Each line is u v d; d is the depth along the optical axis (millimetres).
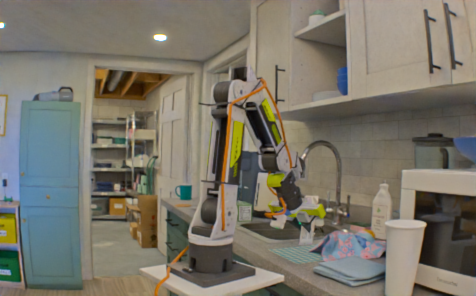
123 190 6478
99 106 6718
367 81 1115
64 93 3021
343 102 1246
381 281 845
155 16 2410
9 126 2999
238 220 1674
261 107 896
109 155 6797
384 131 1478
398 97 1076
